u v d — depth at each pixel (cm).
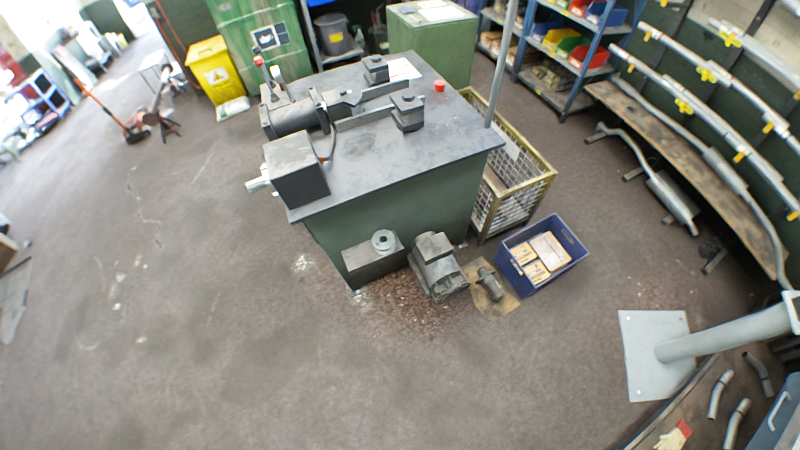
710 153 145.0
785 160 107.9
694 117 156.1
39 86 254.8
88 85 320.9
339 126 98.9
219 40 224.9
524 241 162.0
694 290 149.1
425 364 136.4
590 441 112.1
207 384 128.4
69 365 124.3
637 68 158.1
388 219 111.2
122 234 179.6
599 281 156.5
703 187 141.8
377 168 91.1
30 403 104.8
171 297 154.0
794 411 40.1
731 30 95.1
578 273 159.8
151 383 125.7
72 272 161.1
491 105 91.7
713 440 87.0
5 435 86.6
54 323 138.2
